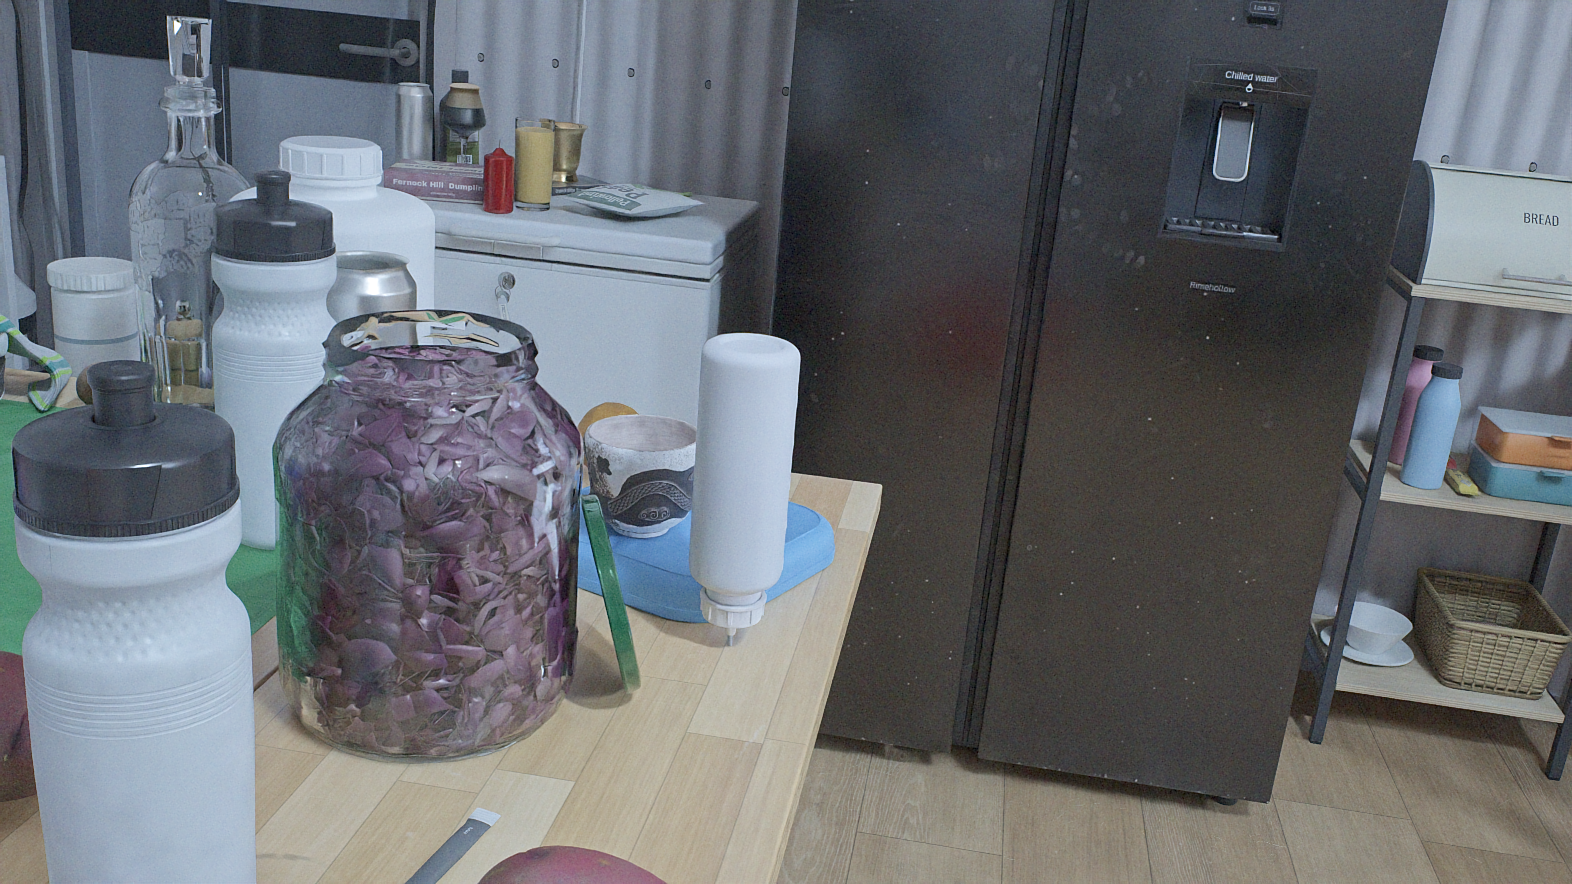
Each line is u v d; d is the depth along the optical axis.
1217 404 2.154
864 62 2.084
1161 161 2.061
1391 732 2.733
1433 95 2.593
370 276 0.925
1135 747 2.345
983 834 2.292
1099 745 2.353
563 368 2.438
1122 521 2.232
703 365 0.774
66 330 1.194
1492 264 2.380
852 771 2.435
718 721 0.754
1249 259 2.084
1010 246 2.131
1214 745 2.322
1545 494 2.510
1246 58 2.002
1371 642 2.692
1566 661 2.876
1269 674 2.271
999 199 2.113
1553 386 2.715
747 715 0.762
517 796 0.674
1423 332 2.719
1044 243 2.166
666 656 0.818
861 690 2.391
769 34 2.739
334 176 0.989
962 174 2.111
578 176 2.737
